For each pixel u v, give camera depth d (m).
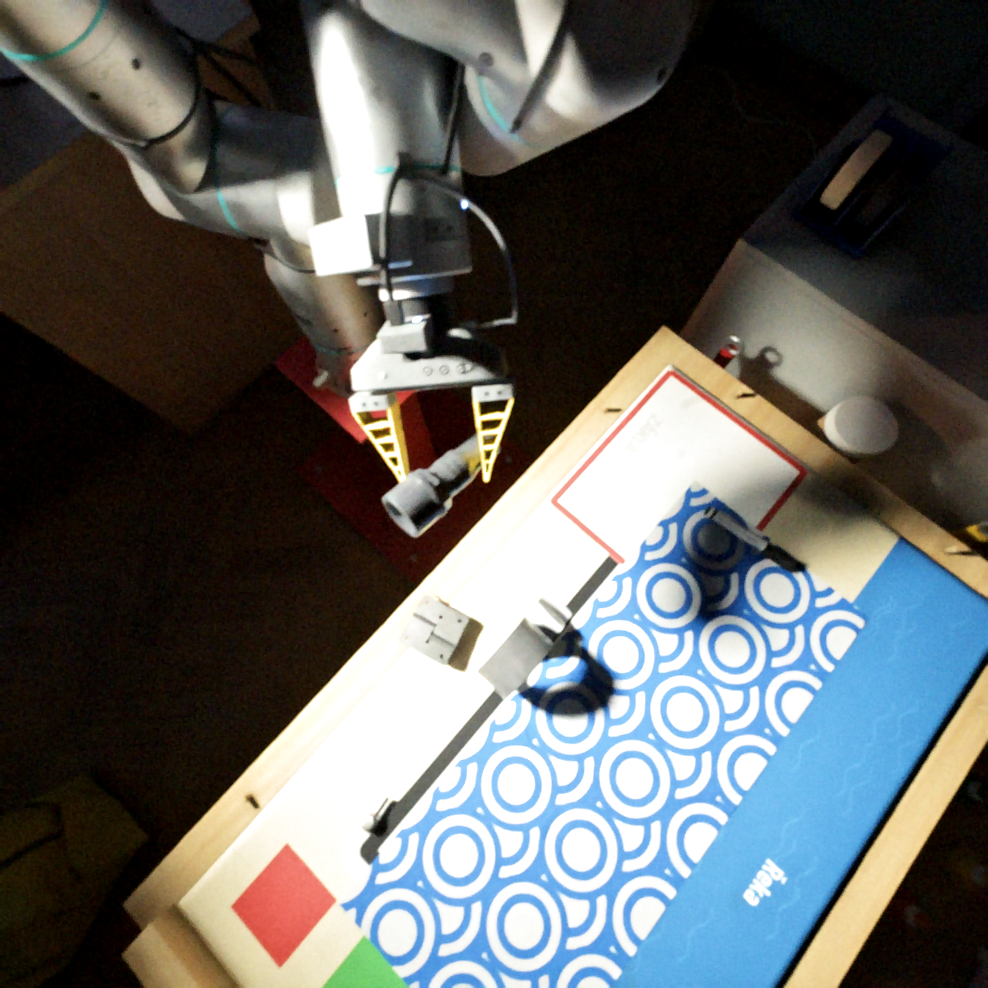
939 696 0.678
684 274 1.642
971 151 0.836
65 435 1.513
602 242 1.676
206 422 1.520
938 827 1.230
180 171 0.486
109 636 1.361
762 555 0.729
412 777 0.658
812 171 0.825
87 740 1.295
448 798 0.651
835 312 0.774
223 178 0.501
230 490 1.464
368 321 0.735
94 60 0.361
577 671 0.690
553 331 1.591
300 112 1.831
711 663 0.691
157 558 1.415
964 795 1.225
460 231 0.401
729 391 0.799
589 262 1.657
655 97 1.836
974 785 1.208
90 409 1.534
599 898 0.621
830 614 0.707
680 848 0.635
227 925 0.617
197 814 1.249
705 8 1.745
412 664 0.693
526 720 0.674
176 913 0.618
